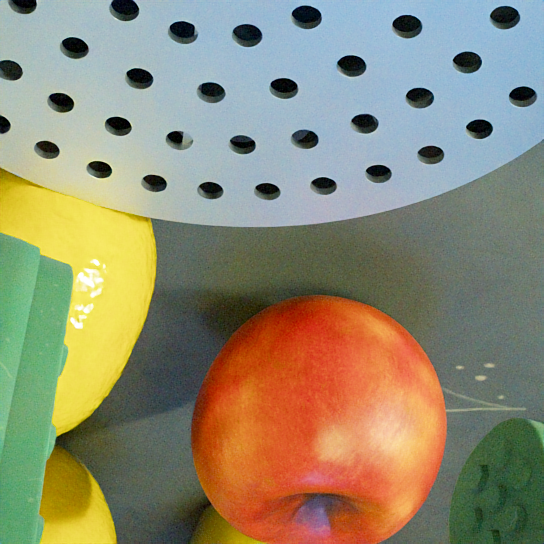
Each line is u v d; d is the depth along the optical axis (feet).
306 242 0.983
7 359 0.253
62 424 0.825
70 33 0.675
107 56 0.689
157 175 0.834
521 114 0.704
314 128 0.730
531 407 1.189
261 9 0.651
